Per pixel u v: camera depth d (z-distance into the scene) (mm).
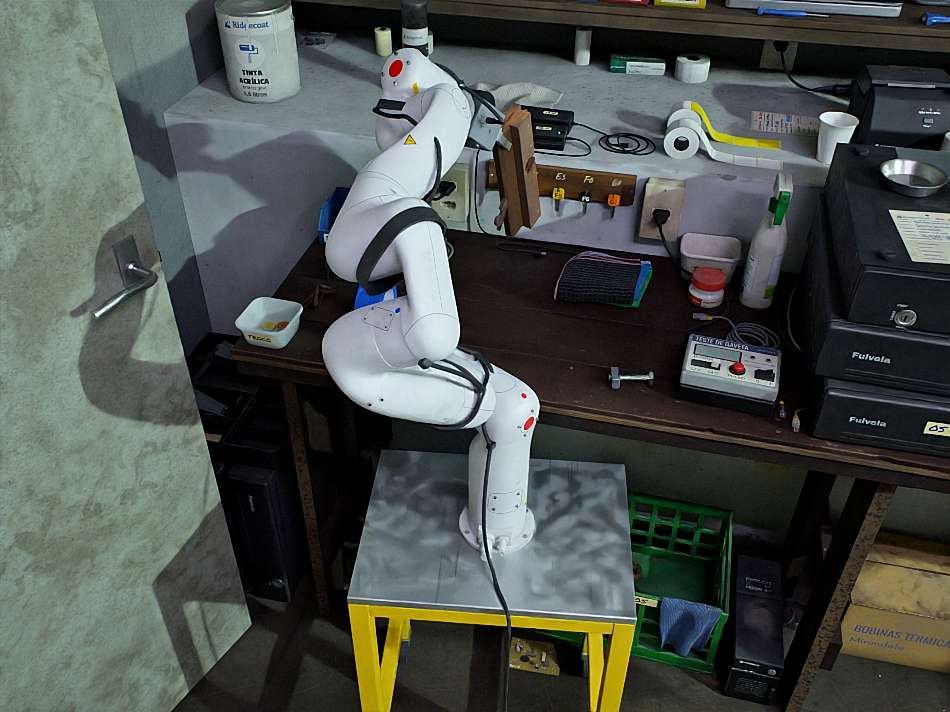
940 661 1961
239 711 1901
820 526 1933
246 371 1584
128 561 1616
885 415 1316
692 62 2026
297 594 2136
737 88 2018
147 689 1795
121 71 1743
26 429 1323
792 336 1584
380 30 2154
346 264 1056
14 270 1218
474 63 2142
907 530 2097
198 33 1990
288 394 1659
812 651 1734
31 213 1212
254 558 2033
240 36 1854
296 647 2022
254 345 1563
